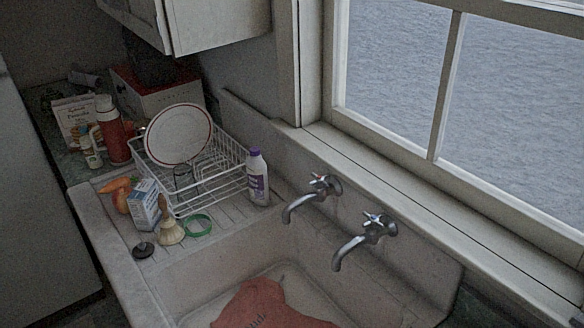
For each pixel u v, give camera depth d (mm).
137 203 1229
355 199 1142
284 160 1397
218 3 1105
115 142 1515
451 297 976
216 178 1501
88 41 2244
